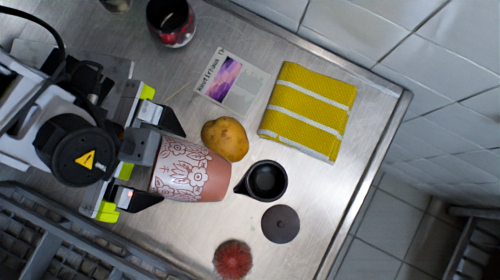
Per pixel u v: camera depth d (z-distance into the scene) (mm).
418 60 684
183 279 734
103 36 809
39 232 759
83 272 760
